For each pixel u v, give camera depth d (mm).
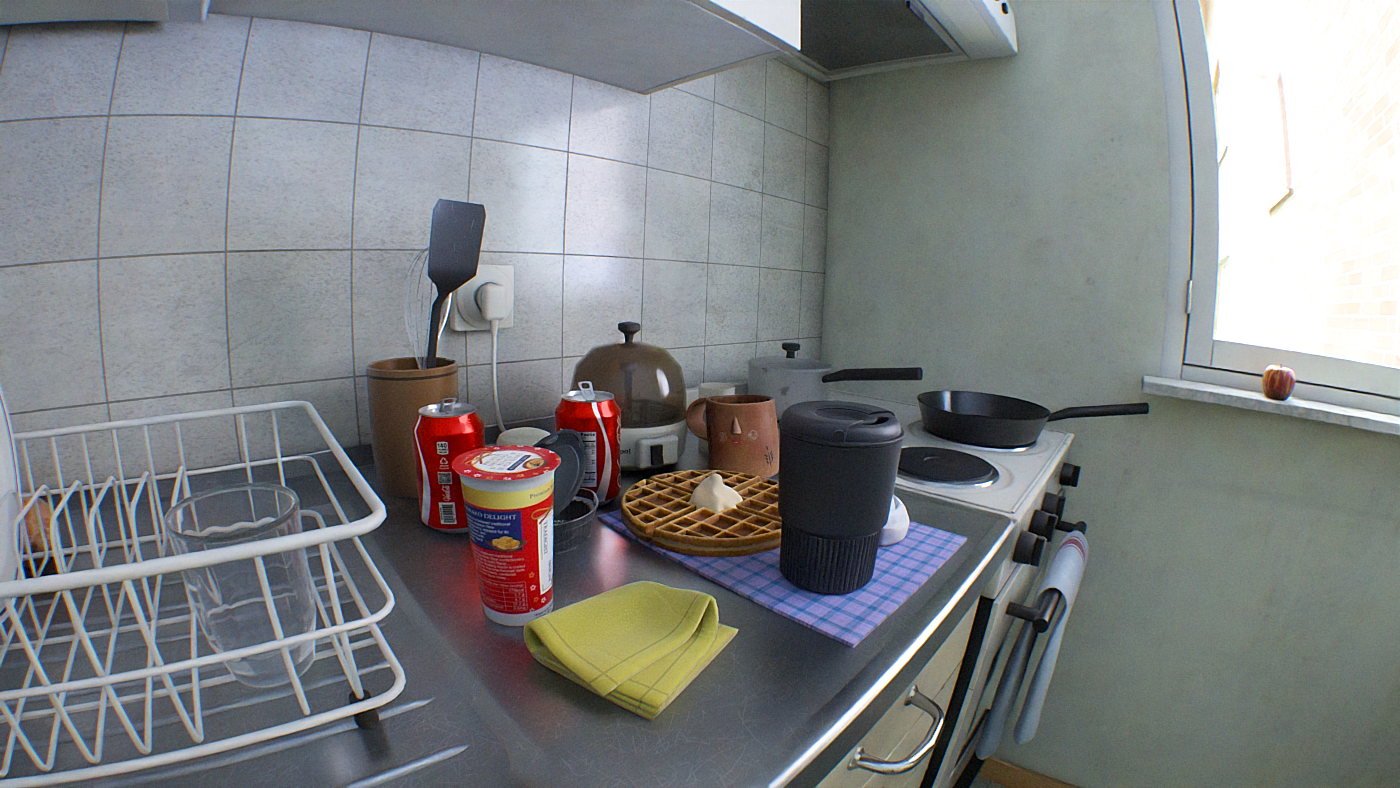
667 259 920
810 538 381
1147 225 784
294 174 493
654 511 494
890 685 296
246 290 476
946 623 366
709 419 636
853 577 383
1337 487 550
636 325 675
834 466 361
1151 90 732
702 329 1004
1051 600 597
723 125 970
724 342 1052
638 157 844
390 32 527
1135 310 819
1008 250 979
